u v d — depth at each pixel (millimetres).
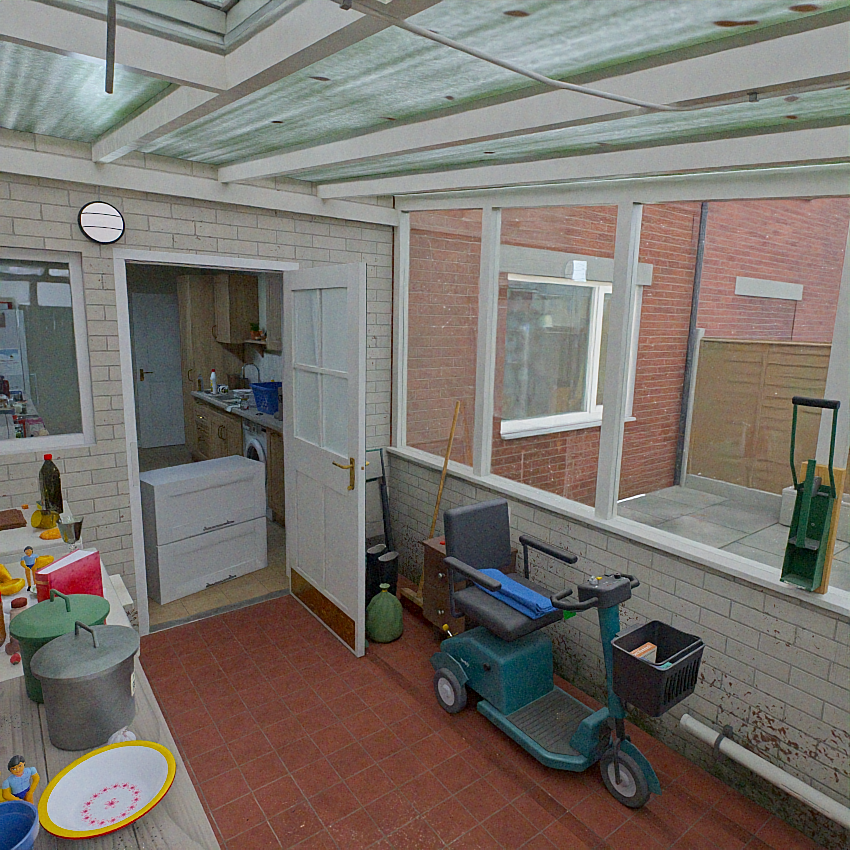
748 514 5529
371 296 3747
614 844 1995
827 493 1882
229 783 2213
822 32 872
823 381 5255
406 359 3905
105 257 2819
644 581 2484
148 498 3479
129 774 1119
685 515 5486
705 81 1015
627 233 2421
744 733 2193
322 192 3366
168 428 7703
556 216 4663
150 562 3570
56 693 1161
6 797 959
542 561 2953
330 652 3090
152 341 7420
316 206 3381
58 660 1170
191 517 3622
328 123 1883
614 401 2544
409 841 1987
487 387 3225
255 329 6126
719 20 926
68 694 1161
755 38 946
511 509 3102
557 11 946
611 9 922
